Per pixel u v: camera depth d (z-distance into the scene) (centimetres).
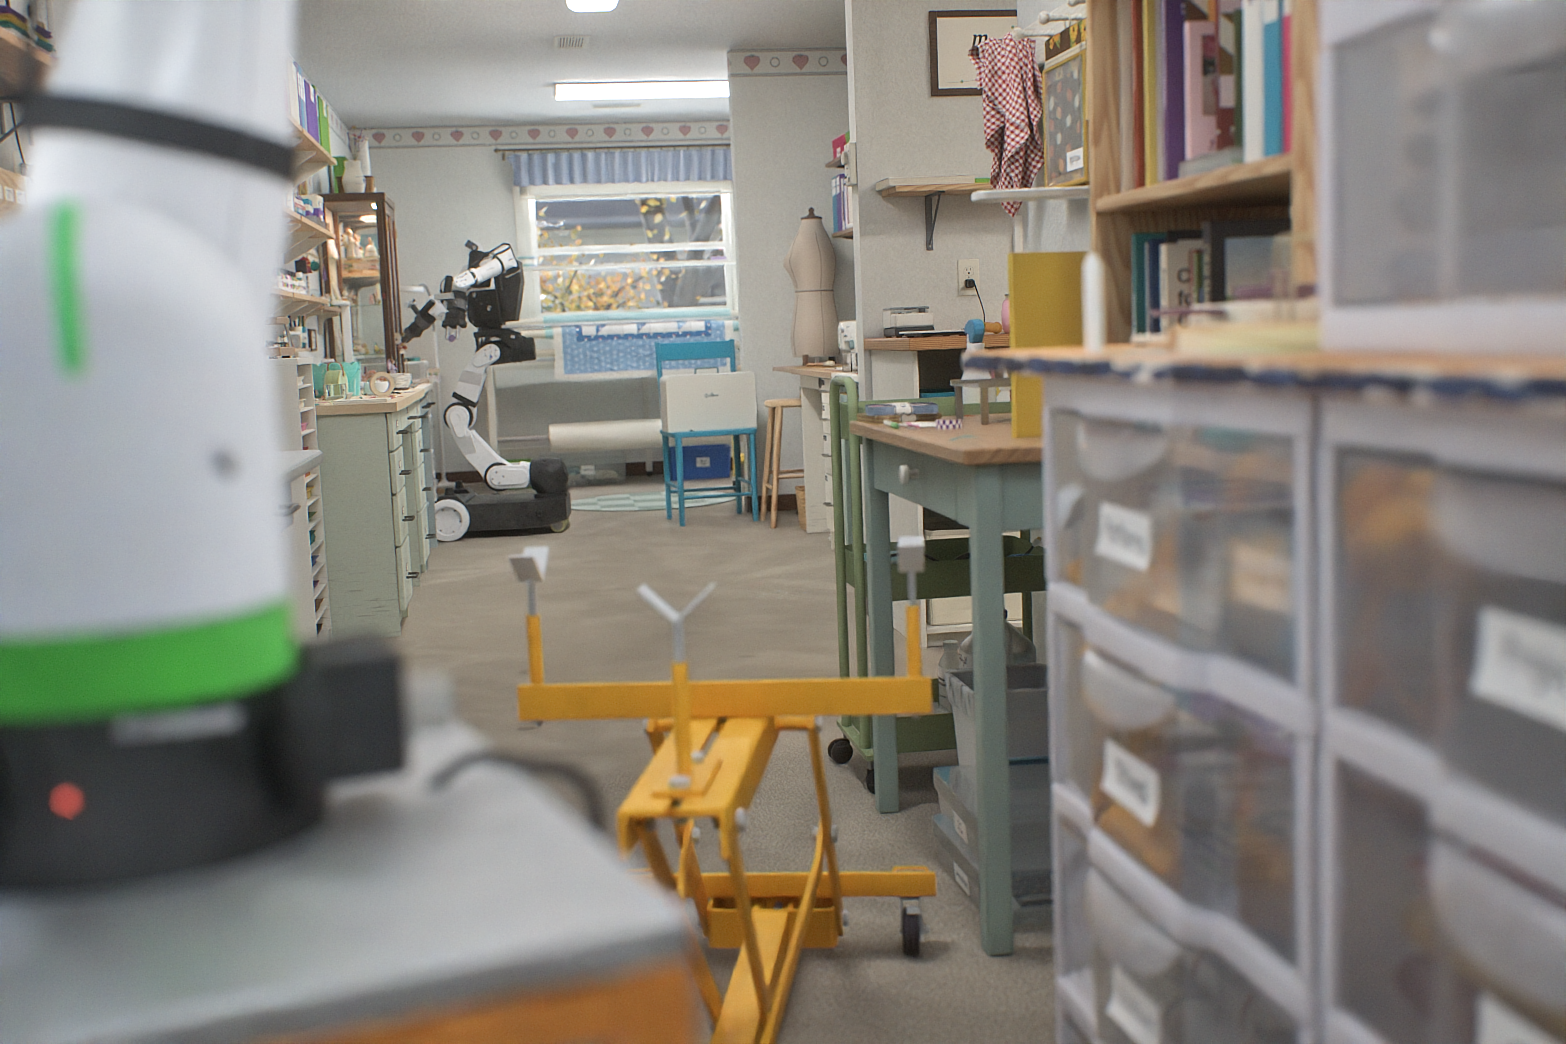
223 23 78.2
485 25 747.9
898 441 275.8
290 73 82.9
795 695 199.0
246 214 79.7
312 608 491.5
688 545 737.6
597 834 75.7
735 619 543.2
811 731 205.1
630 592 609.6
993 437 256.0
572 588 625.2
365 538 532.8
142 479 60.4
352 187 866.7
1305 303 148.0
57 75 78.5
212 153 77.7
